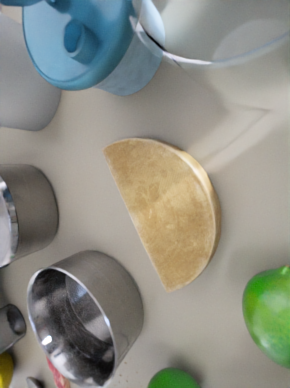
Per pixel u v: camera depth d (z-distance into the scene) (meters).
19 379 0.405
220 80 0.070
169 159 0.152
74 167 0.240
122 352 0.184
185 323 0.199
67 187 0.251
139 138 0.161
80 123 0.226
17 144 0.288
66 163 0.246
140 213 0.170
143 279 0.216
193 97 0.164
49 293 0.253
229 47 0.147
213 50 0.152
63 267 0.198
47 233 0.256
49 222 0.253
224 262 0.172
